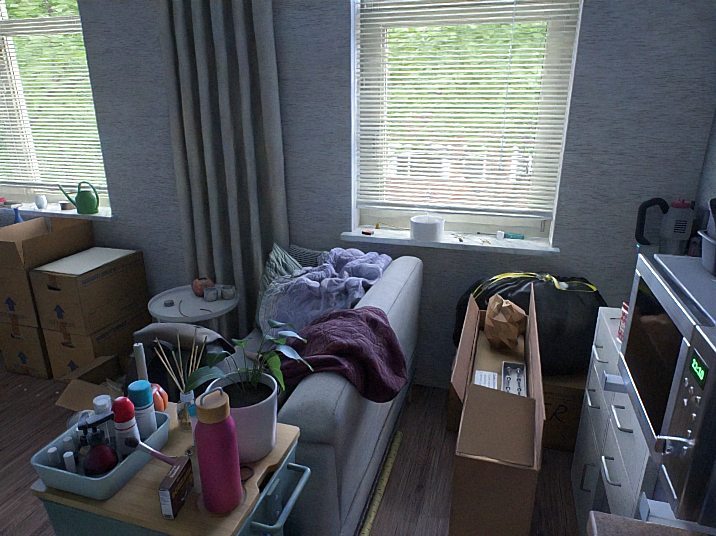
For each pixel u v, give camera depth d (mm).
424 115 2386
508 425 1280
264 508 1013
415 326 2425
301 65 2417
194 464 1044
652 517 811
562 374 2212
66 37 2817
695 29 1930
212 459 878
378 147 2586
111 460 955
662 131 2068
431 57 2293
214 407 857
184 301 2600
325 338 1498
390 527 1849
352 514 1546
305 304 2232
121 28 2631
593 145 2159
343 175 2530
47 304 2627
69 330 2635
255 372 1107
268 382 1112
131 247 3070
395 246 2568
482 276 2484
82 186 3111
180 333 1552
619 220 2222
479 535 1312
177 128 2596
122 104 2773
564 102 2286
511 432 1267
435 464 2168
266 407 1026
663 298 939
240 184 2648
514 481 1229
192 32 2455
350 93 2390
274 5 2365
